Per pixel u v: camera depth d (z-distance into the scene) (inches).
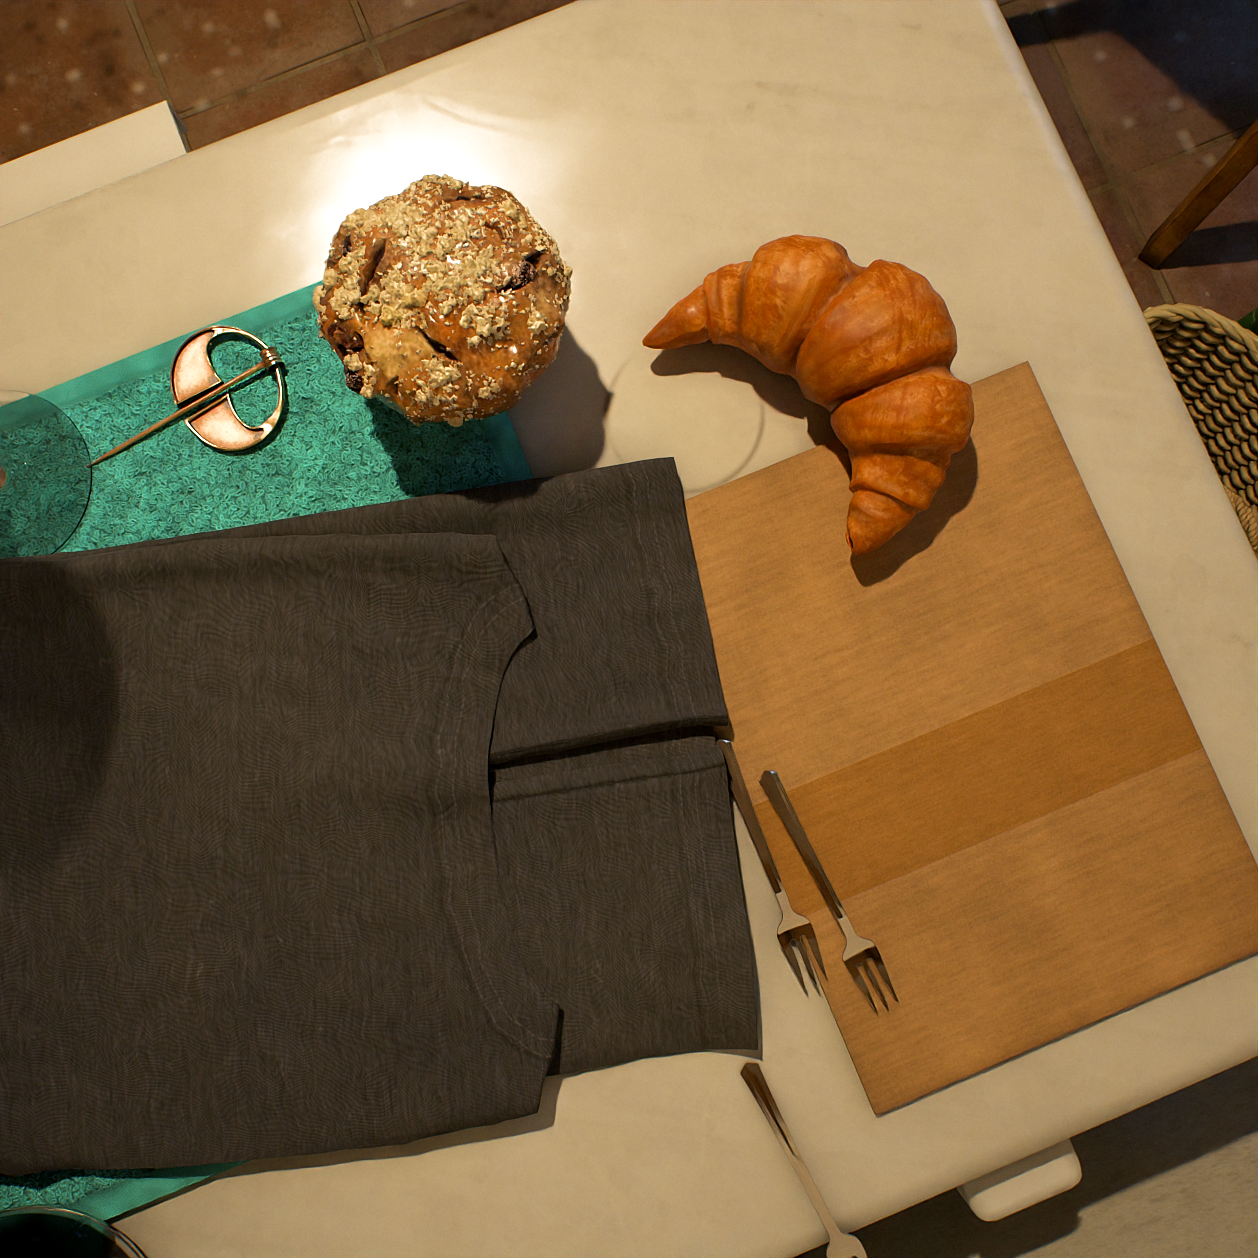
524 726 17.91
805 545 18.35
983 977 17.72
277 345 18.68
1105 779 18.00
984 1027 17.66
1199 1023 17.83
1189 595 18.44
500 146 19.16
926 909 17.82
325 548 17.77
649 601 18.11
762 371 18.80
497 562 17.67
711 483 18.63
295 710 17.85
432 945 17.55
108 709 17.79
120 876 17.58
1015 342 18.83
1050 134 19.23
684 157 19.13
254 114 54.31
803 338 17.27
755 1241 17.55
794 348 17.43
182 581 17.88
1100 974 17.72
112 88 54.45
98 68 54.54
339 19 54.73
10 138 54.23
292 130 19.19
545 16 19.46
